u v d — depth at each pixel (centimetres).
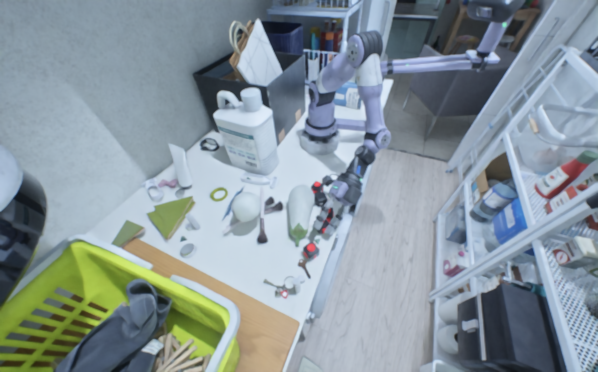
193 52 76.2
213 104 80.6
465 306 79.6
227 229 57.0
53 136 49.9
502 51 200.5
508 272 67.0
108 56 54.9
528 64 133.3
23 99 44.4
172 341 38.0
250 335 41.9
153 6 60.9
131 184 69.4
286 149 82.8
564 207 60.3
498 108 155.3
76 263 37.0
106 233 61.0
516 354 53.4
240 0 88.8
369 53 44.2
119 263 34.1
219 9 80.9
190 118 82.9
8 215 21.4
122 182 66.7
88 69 52.2
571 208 58.8
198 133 88.5
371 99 48.3
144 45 61.6
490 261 84.1
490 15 42.9
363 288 134.8
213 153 83.0
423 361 110.4
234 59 61.9
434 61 57.9
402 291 132.7
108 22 53.1
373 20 116.1
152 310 30.7
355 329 120.7
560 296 55.6
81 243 35.8
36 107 46.3
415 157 213.1
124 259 34.5
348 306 128.5
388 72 59.7
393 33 360.4
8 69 41.6
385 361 111.1
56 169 52.0
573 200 58.3
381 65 63.1
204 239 58.5
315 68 108.5
